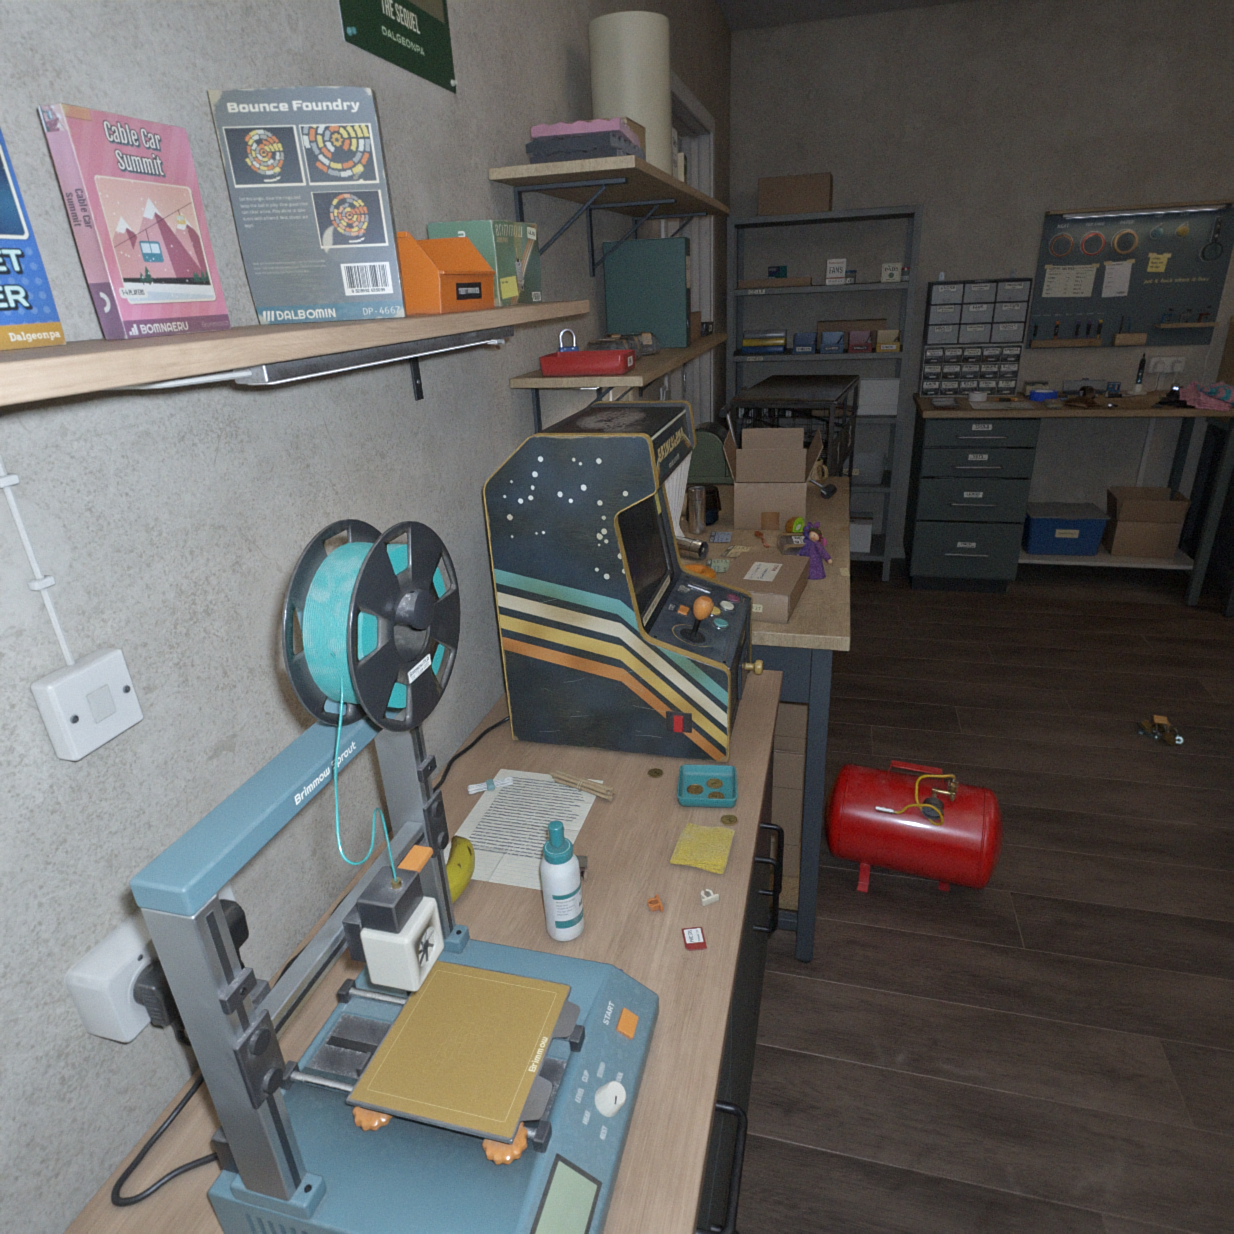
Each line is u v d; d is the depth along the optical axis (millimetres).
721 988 825
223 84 753
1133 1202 1338
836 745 2672
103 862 676
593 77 1603
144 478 693
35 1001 623
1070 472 4001
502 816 1111
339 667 548
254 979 516
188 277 646
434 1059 654
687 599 1326
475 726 1389
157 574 712
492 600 1428
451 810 1130
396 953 612
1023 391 3804
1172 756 2525
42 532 606
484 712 1423
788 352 3850
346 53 930
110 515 662
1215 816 2246
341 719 550
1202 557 3491
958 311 3704
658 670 1168
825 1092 1542
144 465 692
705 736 1192
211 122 742
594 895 959
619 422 1182
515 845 1052
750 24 3548
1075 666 3115
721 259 3773
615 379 1388
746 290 3676
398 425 1088
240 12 768
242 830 510
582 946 886
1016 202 3616
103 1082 689
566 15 1613
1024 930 1894
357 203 749
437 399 1189
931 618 3604
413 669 597
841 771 2067
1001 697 2918
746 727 1301
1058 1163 1401
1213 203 3354
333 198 744
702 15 2978
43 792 619
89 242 570
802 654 1533
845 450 3477
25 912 611
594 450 1059
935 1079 1557
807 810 1662
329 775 592
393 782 736
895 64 3530
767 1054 1623
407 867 641
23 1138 620
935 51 3476
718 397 3941
